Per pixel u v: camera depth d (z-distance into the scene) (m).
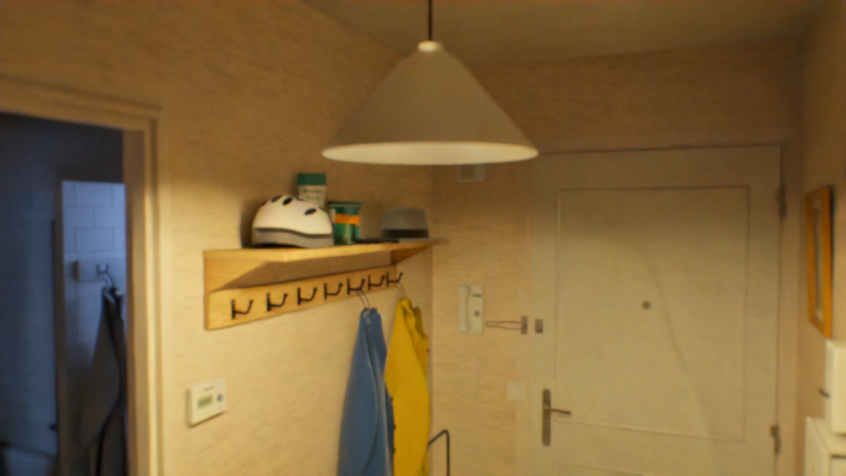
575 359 2.773
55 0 1.259
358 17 2.178
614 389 2.717
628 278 2.678
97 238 3.000
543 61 2.787
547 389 2.817
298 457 2.039
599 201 2.710
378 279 2.476
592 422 2.754
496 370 2.919
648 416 2.670
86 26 1.323
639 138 2.647
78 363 2.918
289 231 1.655
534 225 2.818
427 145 1.202
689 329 2.598
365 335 2.225
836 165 1.769
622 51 2.629
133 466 1.522
